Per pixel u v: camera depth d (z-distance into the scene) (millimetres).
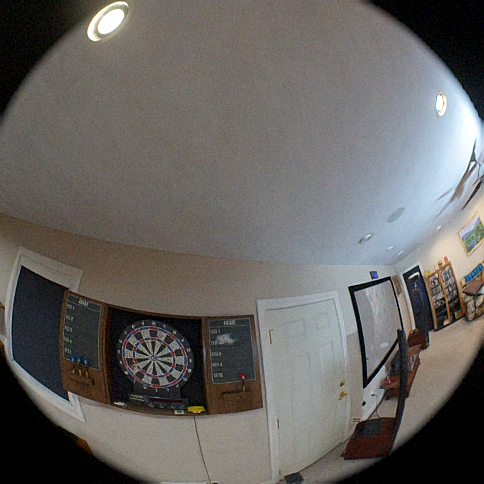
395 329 1460
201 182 581
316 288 1336
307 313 1143
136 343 574
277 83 284
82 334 385
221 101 331
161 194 603
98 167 412
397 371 703
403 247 1724
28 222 432
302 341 973
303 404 612
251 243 1015
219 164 522
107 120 280
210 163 514
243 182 601
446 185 459
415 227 1120
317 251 1239
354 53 129
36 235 475
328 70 217
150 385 451
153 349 597
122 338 550
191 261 1048
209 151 473
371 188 631
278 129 417
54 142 214
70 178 389
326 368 859
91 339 407
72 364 231
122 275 784
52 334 288
